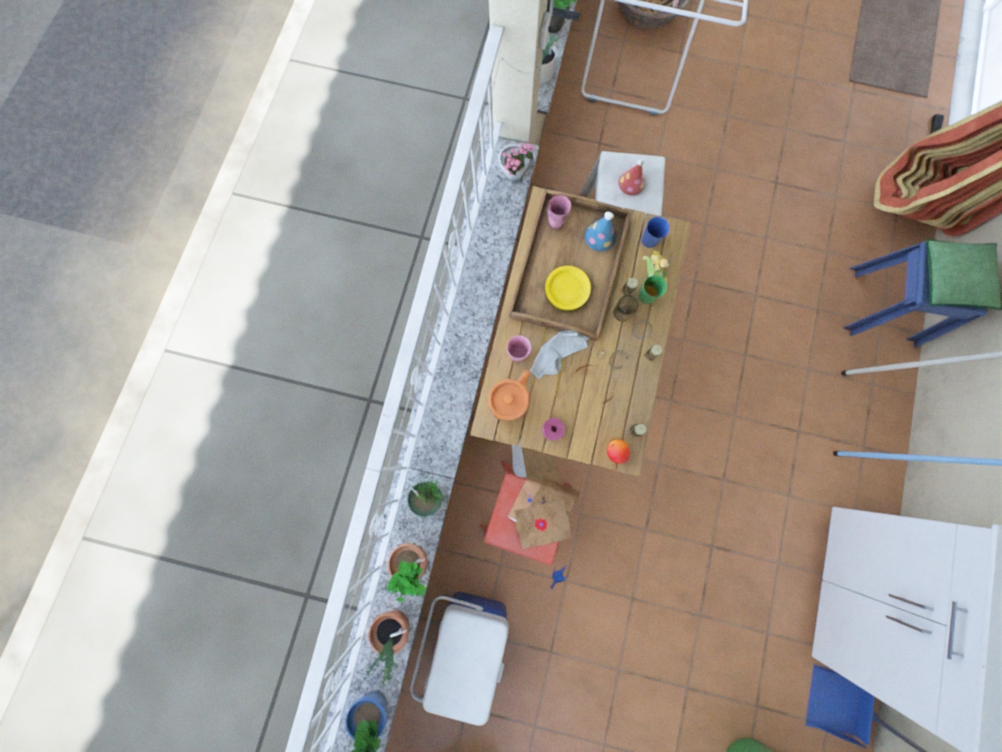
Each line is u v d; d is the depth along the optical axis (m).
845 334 2.607
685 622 2.393
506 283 2.642
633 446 1.783
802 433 2.529
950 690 1.648
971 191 2.287
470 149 1.623
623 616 2.396
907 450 2.519
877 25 2.873
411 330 1.525
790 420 2.539
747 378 2.571
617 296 1.866
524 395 1.610
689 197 2.719
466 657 2.049
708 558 2.437
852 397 2.558
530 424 1.793
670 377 2.570
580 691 2.346
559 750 2.308
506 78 1.907
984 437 2.136
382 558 1.883
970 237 2.460
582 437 1.787
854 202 2.717
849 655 2.103
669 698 2.343
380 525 1.728
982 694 1.536
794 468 2.503
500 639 2.060
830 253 2.673
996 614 1.570
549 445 1.782
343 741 1.878
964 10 2.889
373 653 1.924
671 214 2.704
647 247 1.892
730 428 2.532
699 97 2.808
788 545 2.448
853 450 2.518
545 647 2.374
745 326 2.612
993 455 2.078
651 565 2.431
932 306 2.186
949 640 1.640
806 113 2.796
